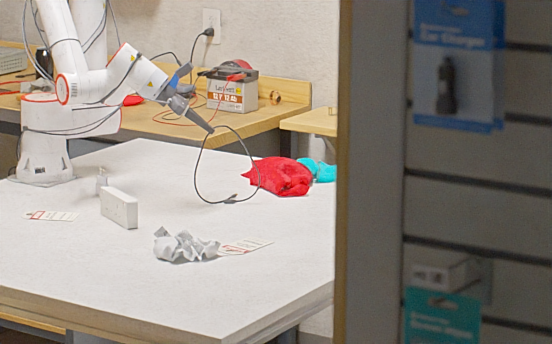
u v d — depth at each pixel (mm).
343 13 1654
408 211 1631
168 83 3618
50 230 3402
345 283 1702
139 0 5136
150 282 3071
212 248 3244
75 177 3860
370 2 1637
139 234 3403
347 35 1656
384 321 1685
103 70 3660
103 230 3421
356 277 1694
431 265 1487
